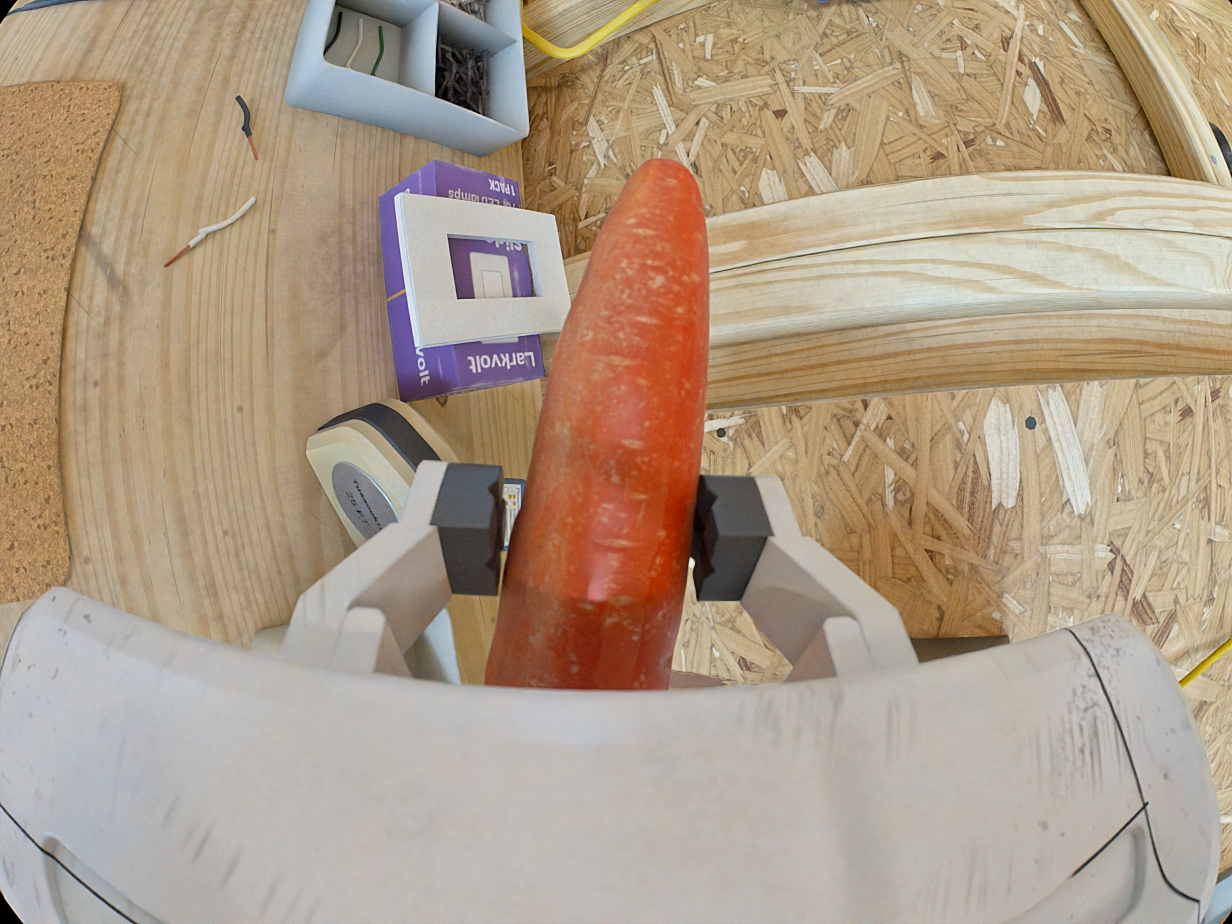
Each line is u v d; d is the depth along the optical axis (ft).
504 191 0.910
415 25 0.800
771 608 0.278
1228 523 0.451
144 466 0.493
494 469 0.287
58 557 0.347
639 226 0.270
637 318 0.263
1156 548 0.575
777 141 1.158
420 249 0.718
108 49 0.262
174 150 0.472
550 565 0.263
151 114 0.409
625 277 0.266
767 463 1.000
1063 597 0.699
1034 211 0.676
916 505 0.855
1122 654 0.167
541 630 0.263
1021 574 0.749
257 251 0.646
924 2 0.831
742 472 1.029
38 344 0.319
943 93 0.896
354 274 0.817
